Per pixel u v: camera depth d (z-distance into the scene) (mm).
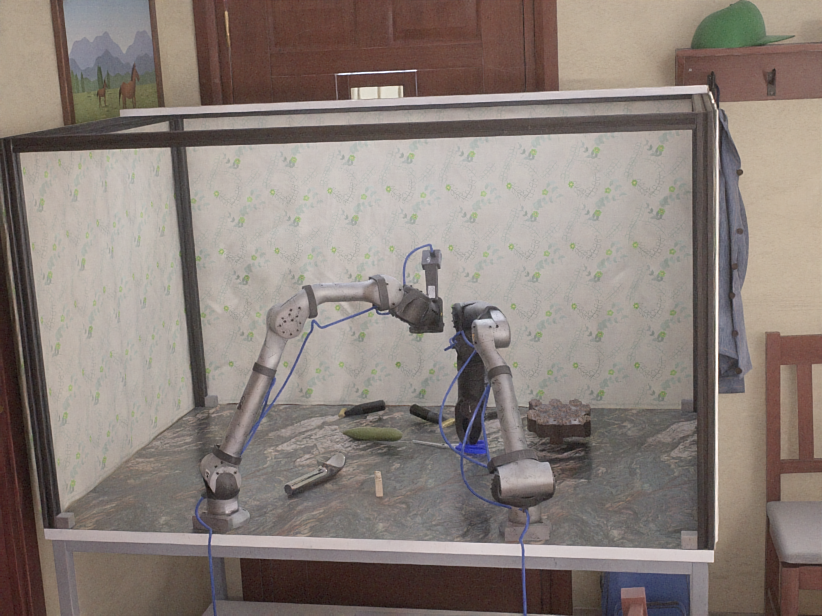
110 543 2695
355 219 3378
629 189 3216
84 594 3122
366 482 2886
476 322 2715
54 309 2781
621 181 3216
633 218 3232
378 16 3577
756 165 3477
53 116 2989
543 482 2519
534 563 2511
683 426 3164
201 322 3532
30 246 2603
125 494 2890
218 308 3514
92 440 2949
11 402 2753
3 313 2723
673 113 2262
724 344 3417
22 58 2844
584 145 3216
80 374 2885
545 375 3362
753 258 3533
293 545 2598
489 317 2755
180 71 3709
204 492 2690
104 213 3014
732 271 3385
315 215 3400
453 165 3294
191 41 3684
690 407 3271
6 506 2766
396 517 2669
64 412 2826
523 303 3337
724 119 3361
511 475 2515
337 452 3104
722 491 3692
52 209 2766
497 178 3279
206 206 3454
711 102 2623
